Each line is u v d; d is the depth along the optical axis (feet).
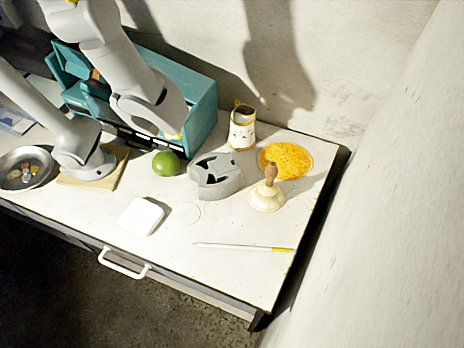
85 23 1.405
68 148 2.306
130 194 2.643
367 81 2.281
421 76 1.320
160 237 2.450
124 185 2.687
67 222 2.523
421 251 0.604
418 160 0.866
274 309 4.159
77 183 2.663
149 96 1.790
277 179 2.698
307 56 2.303
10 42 2.951
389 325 0.602
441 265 0.510
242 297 2.222
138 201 2.548
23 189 2.608
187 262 2.350
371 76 2.236
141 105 1.782
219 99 3.061
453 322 0.418
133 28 2.738
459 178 0.580
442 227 0.563
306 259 2.799
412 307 0.544
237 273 2.306
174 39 2.661
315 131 2.908
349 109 2.550
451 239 0.515
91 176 2.644
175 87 1.965
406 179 0.899
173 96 1.945
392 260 0.733
